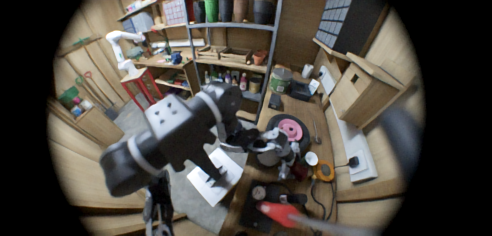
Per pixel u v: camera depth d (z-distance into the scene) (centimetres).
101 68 128.8
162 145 16.0
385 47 22.6
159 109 19.9
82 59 92.8
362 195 20.8
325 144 49.3
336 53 39.8
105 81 143.3
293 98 74.6
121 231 23.3
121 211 36.6
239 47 130.9
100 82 134.2
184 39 140.6
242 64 106.9
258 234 26.3
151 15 123.4
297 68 112.3
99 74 128.5
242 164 127.1
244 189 37.5
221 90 26.2
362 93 23.1
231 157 133.1
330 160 43.1
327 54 67.2
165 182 31.3
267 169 42.8
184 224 68.9
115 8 106.8
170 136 16.6
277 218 14.7
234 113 32.0
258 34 110.8
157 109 19.2
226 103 27.3
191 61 124.1
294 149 36.6
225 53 115.6
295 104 70.3
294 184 37.7
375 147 24.6
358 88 24.8
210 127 26.2
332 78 63.1
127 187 13.1
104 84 142.8
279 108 67.4
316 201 31.3
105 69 136.7
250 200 33.8
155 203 23.4
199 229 72.1
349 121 31.6
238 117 177.6
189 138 20.9
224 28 114.4
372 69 17.6
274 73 69.8
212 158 85.7
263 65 106.8
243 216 29.9
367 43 30.9
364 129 31.9
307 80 94.5
